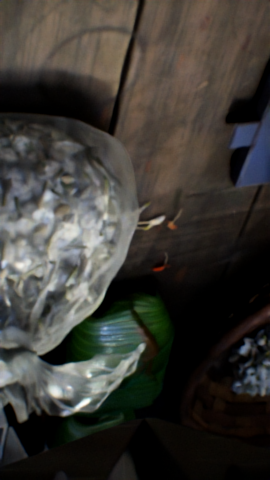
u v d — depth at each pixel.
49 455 0.127
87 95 0.686
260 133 0.747
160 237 0.845
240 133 0.740
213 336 0.946
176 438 0.135
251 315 0.887
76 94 0.681
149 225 0.820
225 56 0.700
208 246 0.879
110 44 0.656
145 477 0.154
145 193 0.791
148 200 0.799
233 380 1.085
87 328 0.860
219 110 0.743
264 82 0.730
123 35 0.654
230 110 0.747
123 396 0.916
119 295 0.891
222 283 0.937
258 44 0.702
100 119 0.708
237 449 0.126
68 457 0.125
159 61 0.683
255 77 0.728
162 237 0.846
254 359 1.003
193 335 0.994
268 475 0.083
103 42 0.653
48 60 0.648
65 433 1.005
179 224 0.839
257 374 0.997
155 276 0.889
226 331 0.902
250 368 0.997
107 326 0.861
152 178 0.779
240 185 0.790
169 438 0.136
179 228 0.844
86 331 0.861
